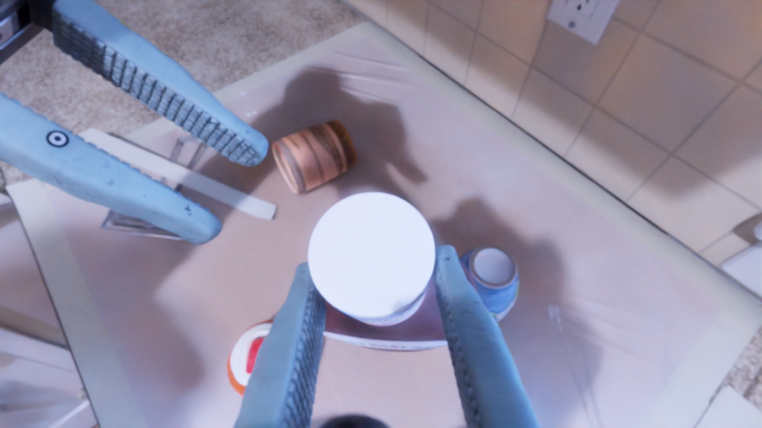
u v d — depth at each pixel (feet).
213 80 2.160
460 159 1.854
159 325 1.433
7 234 2.095
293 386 0.308
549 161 1.844
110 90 2.116
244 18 2.475
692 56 1.230
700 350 1.386
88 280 1.527
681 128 1.373
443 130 1.954
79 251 1.594
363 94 2.094
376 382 1.330
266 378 0.310
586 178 1.791
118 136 1.937
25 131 0.351
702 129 1.322
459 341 0.324
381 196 0.417
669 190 1.533
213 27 2.423
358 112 2.021
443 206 1.712
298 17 2.481
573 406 1.291
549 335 1.415
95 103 2.062
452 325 0.343
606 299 1.487
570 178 1.791
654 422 1.265
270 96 2.085
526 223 1.666
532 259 1.576
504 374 0.288
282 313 0.378
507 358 0.301
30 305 2.491
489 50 1.852
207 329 1.426
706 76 1.230
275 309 1.465
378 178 1.793
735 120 1.234
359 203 0.416
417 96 2.086
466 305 0.356
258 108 2.036
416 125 1.972
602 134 1.628
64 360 2.979
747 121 1.211
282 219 1.676
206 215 0.432
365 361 1.367
